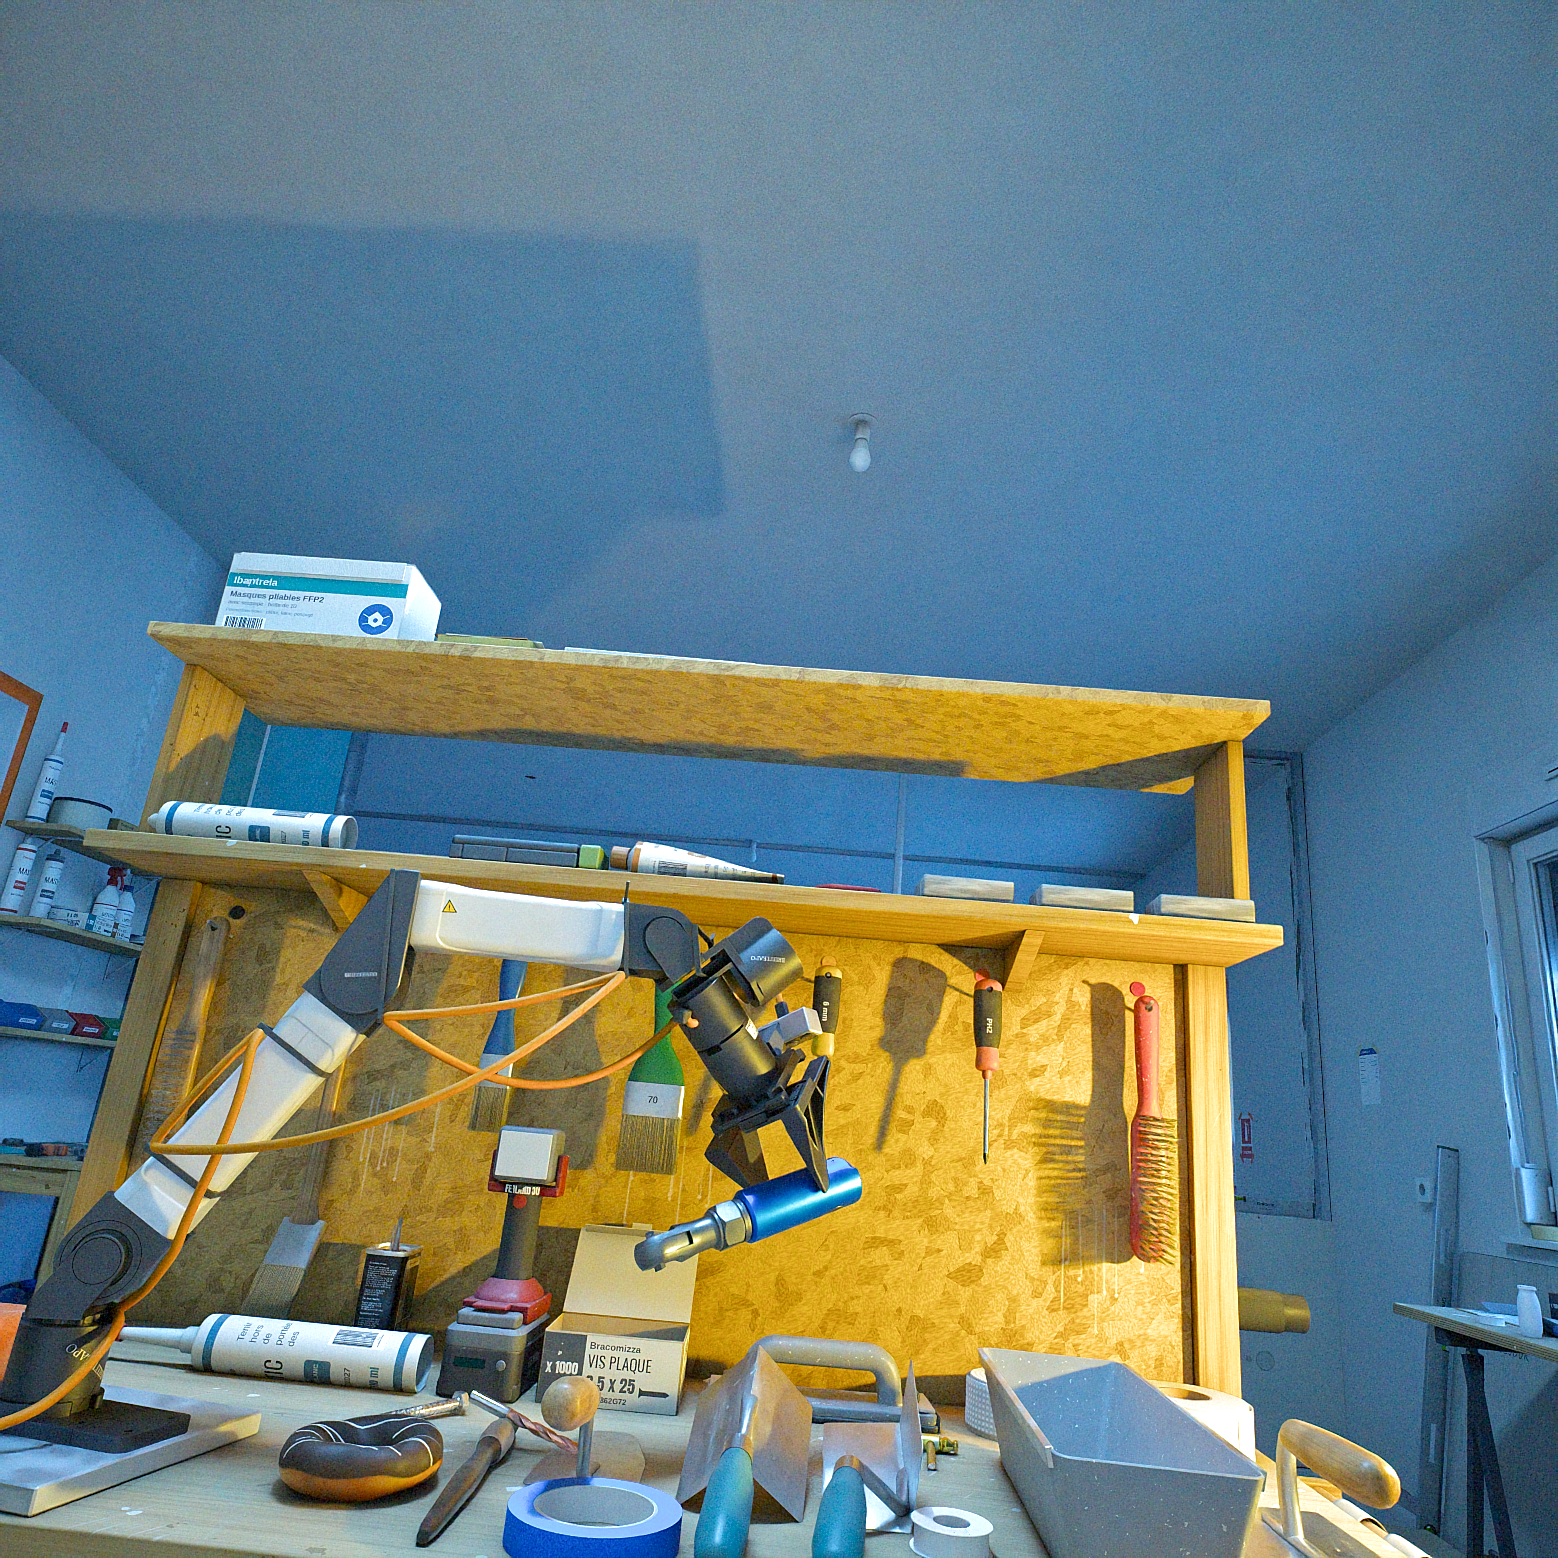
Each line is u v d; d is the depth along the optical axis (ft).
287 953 4.345
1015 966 4.060
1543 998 10.817
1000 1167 4.024
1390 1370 12.584
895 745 4.628
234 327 9.262
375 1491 2.363
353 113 7.130
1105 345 8.543
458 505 11.704
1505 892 11.536
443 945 2.993
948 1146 4.052
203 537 12.914
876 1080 4.133
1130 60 6.319
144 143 7.511
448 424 10.317
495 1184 3.664
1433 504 10.137
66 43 6.829
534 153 7.303
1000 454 9.998
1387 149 6.714
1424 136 6.610
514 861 3.870
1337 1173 14.210
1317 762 15.750
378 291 8.691
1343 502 10.233
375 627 4.260
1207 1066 4.072
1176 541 11.124
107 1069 12.123
